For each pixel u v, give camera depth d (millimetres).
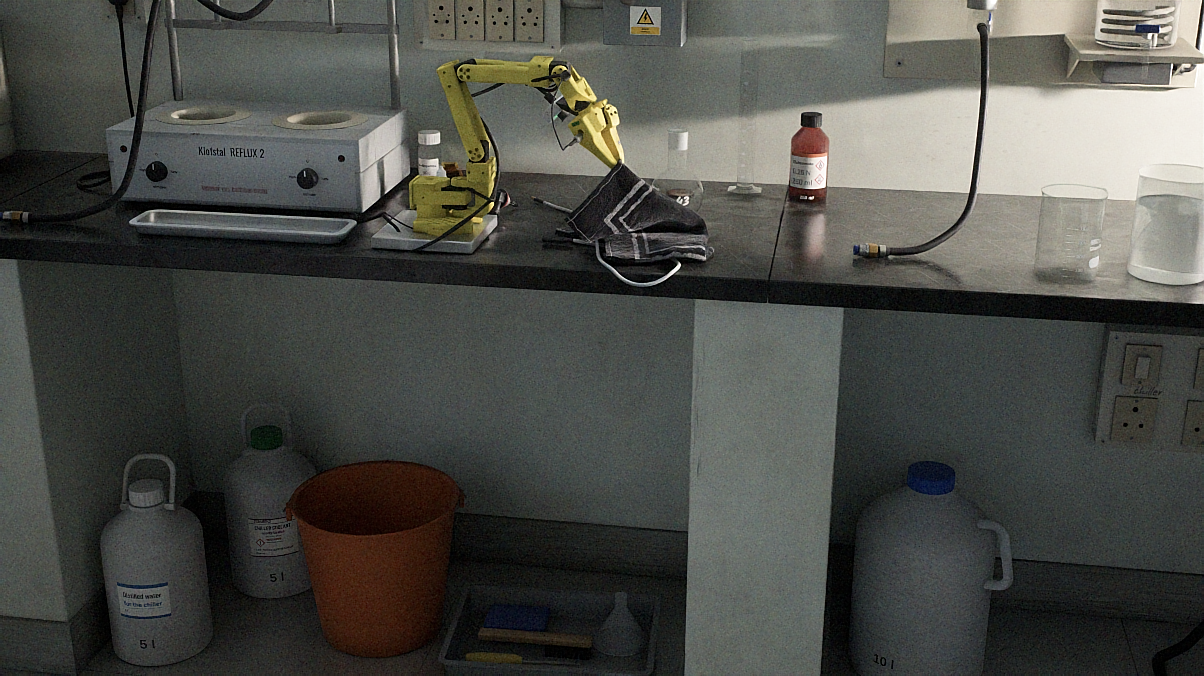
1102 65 2217
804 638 2252
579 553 2834
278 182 2318
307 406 2836
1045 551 2682
